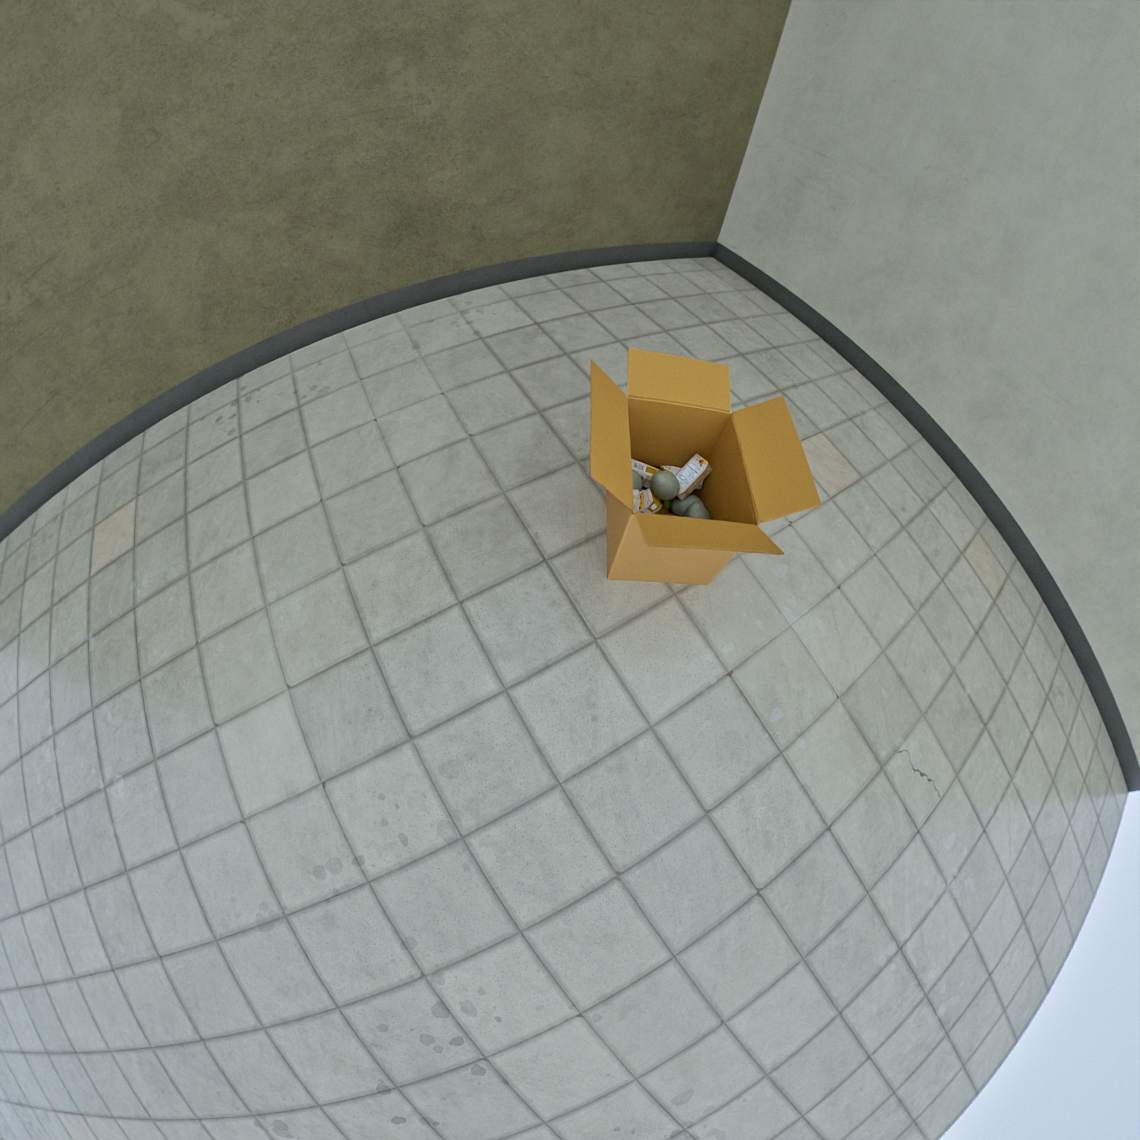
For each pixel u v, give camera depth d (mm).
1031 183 481
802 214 1217
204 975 416
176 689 663
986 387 980
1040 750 788
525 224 1201
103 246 470
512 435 1033
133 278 598
